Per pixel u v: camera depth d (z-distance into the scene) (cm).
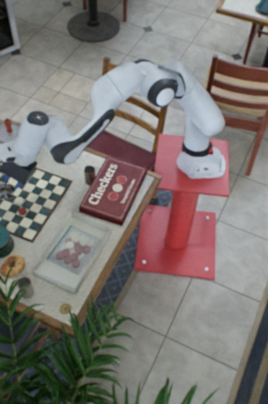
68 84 354.4
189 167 210.8
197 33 401.0
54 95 346.3
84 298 169.9
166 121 334.3
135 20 409.2
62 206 194.3
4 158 155.0
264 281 260.4
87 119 332.4
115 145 252.1
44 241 183.8
